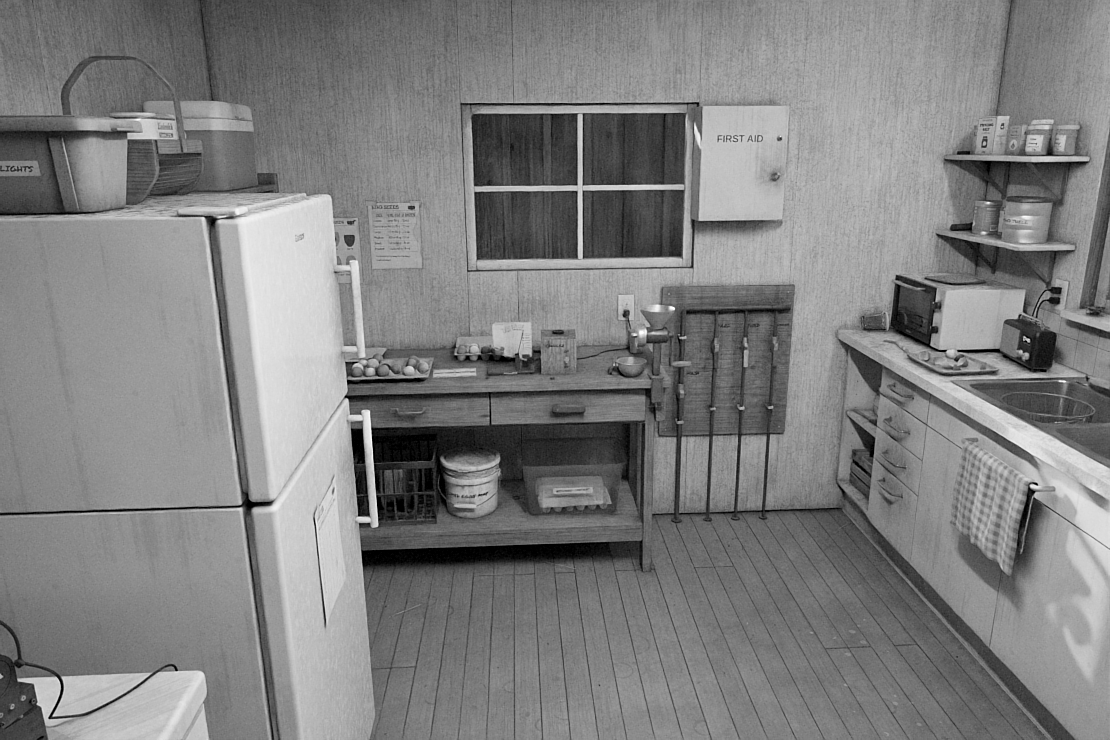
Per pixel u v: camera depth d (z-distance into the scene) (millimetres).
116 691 1368
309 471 1783
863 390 3787
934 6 3363
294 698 1651
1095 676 2142
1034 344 2966
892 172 3539
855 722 2518
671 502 3905
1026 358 2993
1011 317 3239
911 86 3445
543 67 3331
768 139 3319
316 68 3278
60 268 1390
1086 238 2965
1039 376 2948
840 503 3964
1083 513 2174
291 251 1681
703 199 3369
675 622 3049
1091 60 2918
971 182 3574
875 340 3500
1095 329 2919
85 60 1731
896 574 3377
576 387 3105
